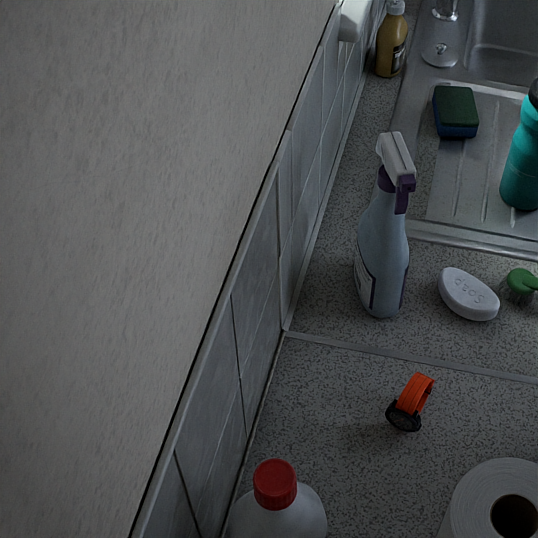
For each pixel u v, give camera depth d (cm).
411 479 91.0
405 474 91.4
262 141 74.6
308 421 94.7
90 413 43.5
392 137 89.7
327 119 107.9
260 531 65.6
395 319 105.7
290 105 84.6
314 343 102.1
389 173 88.4
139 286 48.1
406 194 88.6
